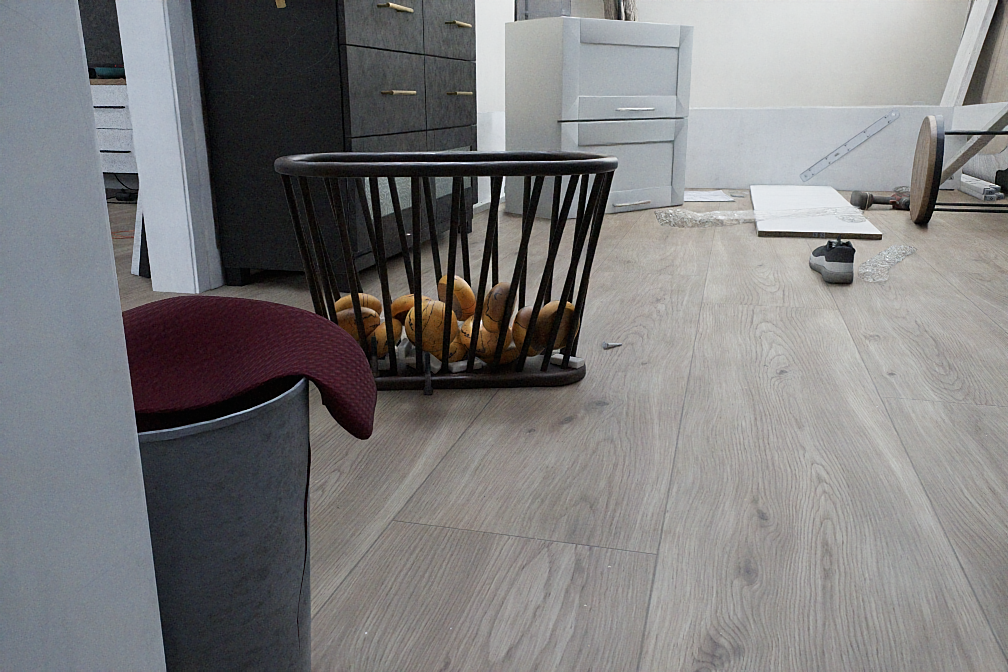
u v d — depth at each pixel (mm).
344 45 1975
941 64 5677
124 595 455
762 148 4433
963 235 2963
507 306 1387
